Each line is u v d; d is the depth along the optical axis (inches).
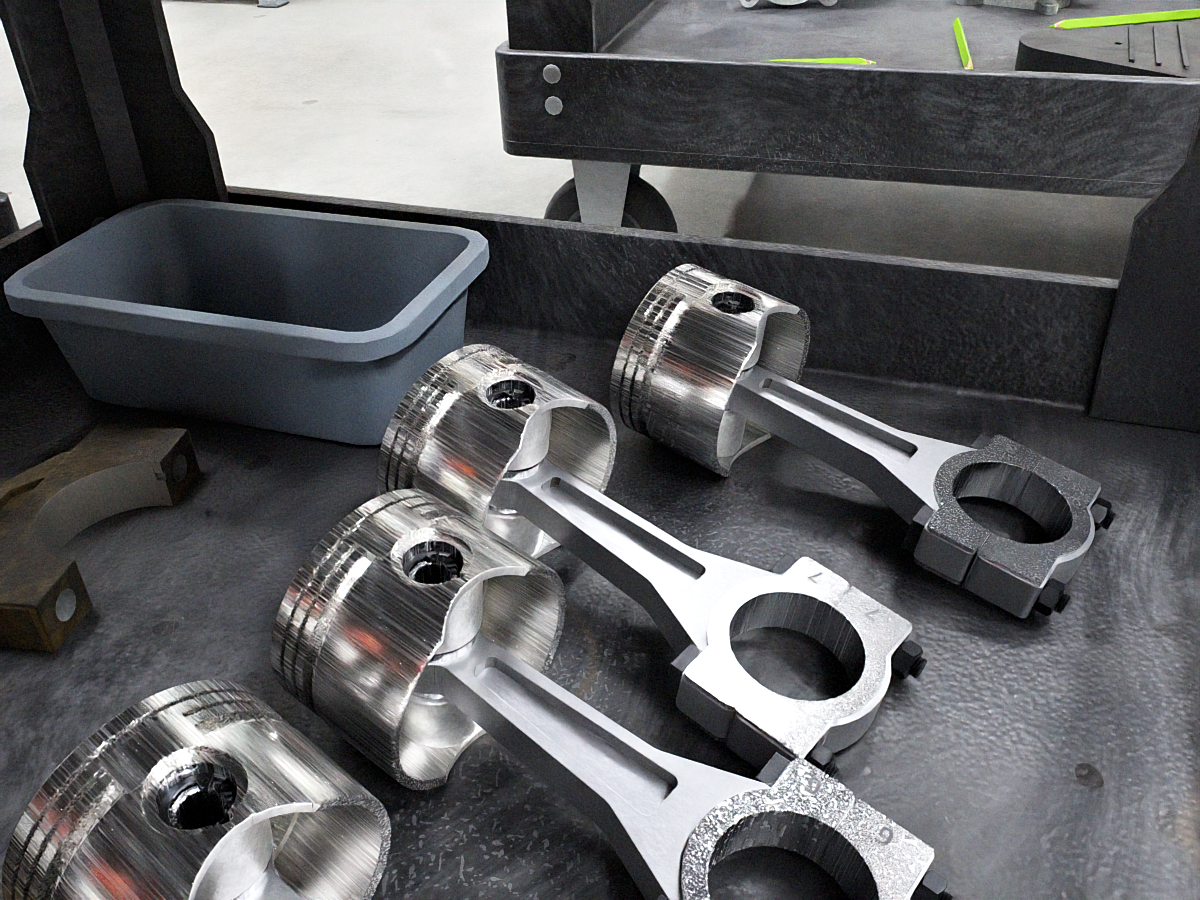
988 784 14.49
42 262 22.57
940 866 13.52
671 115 34.78
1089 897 13.11
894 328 22.18
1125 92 30.75
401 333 19.69
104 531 19.66
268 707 12.68
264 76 69.03
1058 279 20.70
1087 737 15.07
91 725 15.91
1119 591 17.42
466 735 15.22
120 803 10.74
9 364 24.36
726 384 18.32
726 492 19.94
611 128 35.57
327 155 56.57
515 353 24.42
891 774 14.68
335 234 23.96
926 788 14.47
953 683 15.96
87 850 10.59
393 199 51.26
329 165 55.34
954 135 32.67
